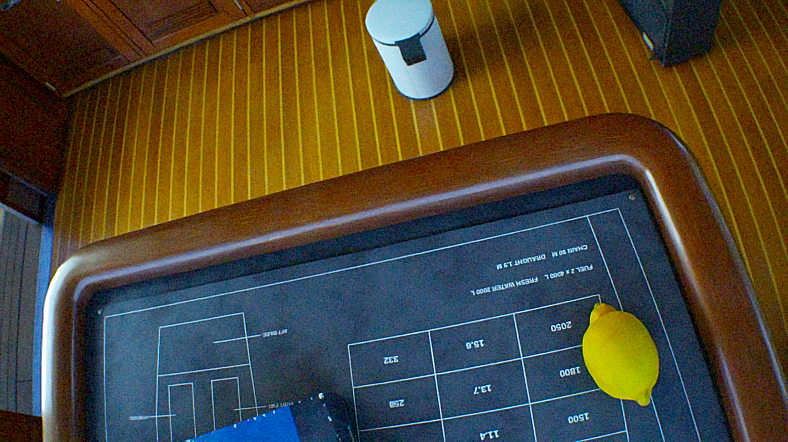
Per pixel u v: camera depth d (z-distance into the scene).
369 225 0.474
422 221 0.472
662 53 1.399
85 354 0.521
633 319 0.361
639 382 0.340
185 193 1.733
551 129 0.443
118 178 1.849
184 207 1.715
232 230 0.490
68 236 1.829
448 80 1.585
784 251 1.179
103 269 0.520
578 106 1.471
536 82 1.531
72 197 1.891
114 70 1.909
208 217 0.503
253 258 0.504
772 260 1.182
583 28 1.553
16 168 1.728
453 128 1.550
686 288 0.385
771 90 1.323
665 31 1.281
